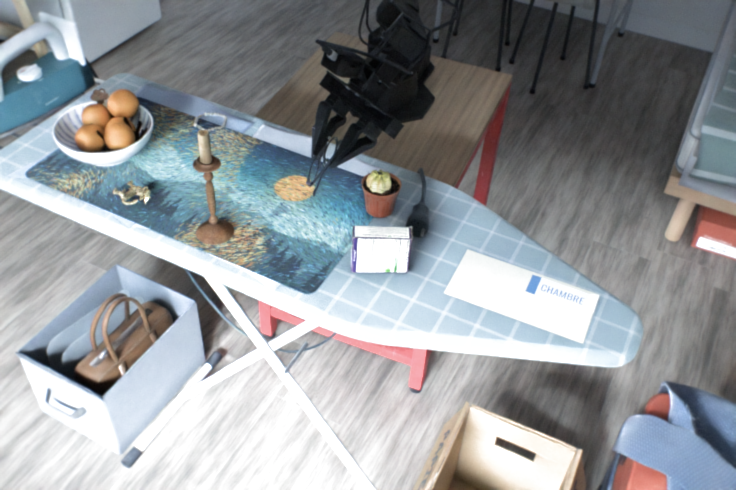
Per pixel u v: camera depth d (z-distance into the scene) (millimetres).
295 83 1772
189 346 1952
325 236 1200
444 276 1151
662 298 2323
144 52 3224
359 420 1952
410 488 1821
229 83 3081
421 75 1809
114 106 1300
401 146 1612
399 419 1960
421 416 1970
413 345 1073
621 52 3434
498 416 1620
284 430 1919
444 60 1883
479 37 3469
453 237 1216
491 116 1723
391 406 1988
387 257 1125
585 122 3006
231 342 2115
